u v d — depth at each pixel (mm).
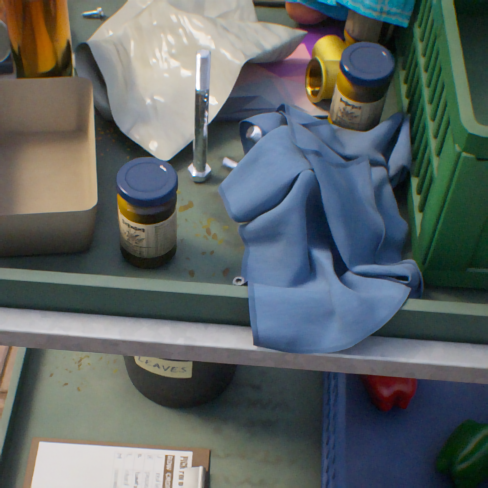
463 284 784
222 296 751
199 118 815
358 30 945
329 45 939
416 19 873
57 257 813
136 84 928
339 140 847
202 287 754
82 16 1029
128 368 1345
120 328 771
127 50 951
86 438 1325
